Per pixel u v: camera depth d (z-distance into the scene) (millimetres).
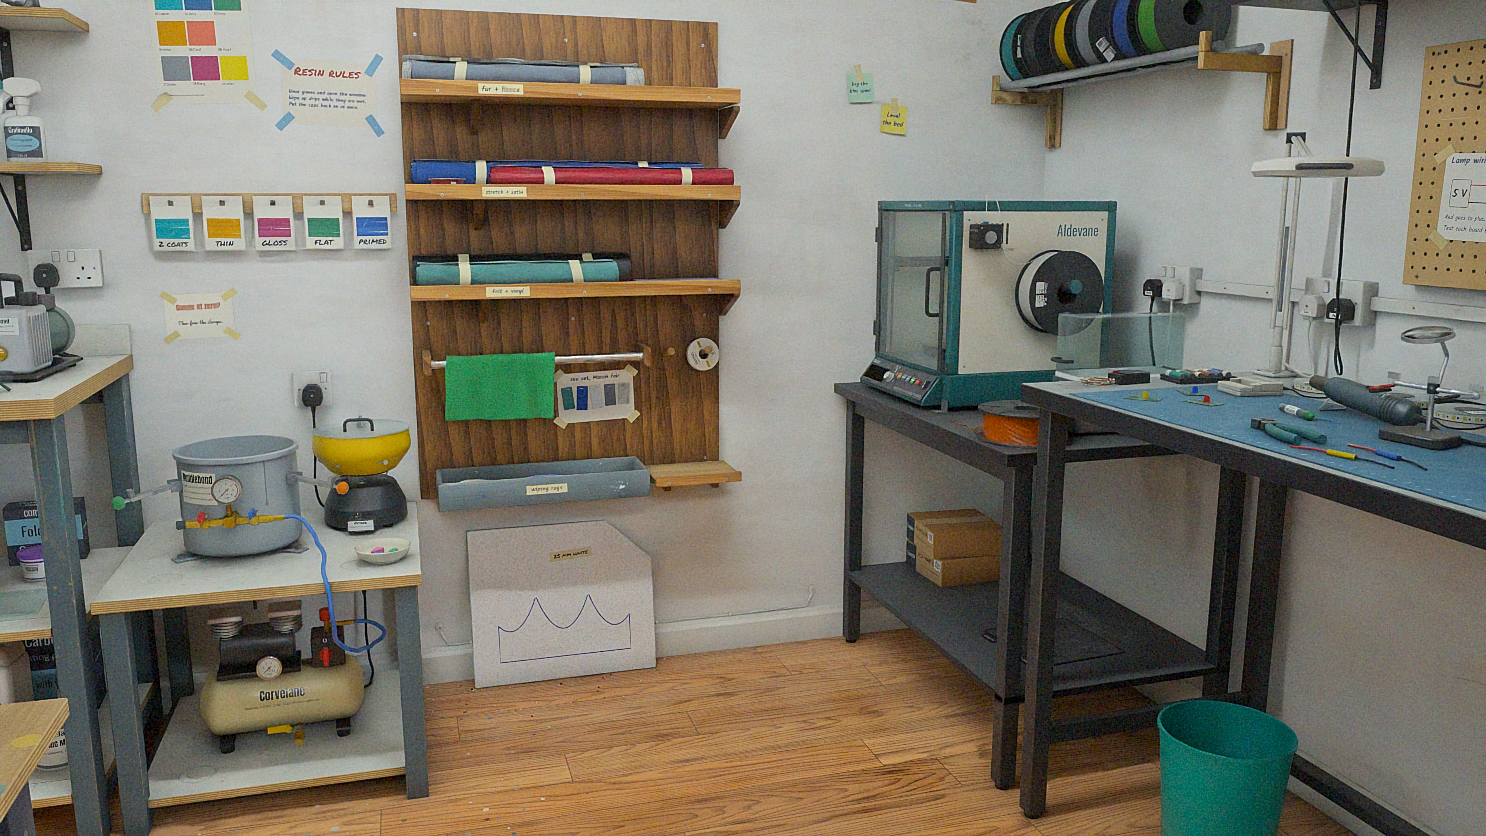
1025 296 2611
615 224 2864
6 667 2227
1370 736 2194
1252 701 2396
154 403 2631
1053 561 2181
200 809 2311
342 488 2374
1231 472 2424
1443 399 1529
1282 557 2399
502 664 2911
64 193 2501
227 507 2256
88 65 2472
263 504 2342
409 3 2644
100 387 2296
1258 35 2385
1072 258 2596
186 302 2612
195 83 2539
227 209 2580
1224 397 1985
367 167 2679
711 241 2945
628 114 2825
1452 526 1269
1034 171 3200
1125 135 2843
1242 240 2465
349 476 2564
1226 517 2446
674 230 2911
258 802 2341
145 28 2492
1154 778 2443
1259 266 2420
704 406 3018
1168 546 2765
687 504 3066
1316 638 2317
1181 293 2599
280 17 2568
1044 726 2243
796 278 3045
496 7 2702
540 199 2733
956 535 3024
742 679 2959
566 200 2817
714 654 3124
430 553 2883
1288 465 1507
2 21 2298
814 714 2756
